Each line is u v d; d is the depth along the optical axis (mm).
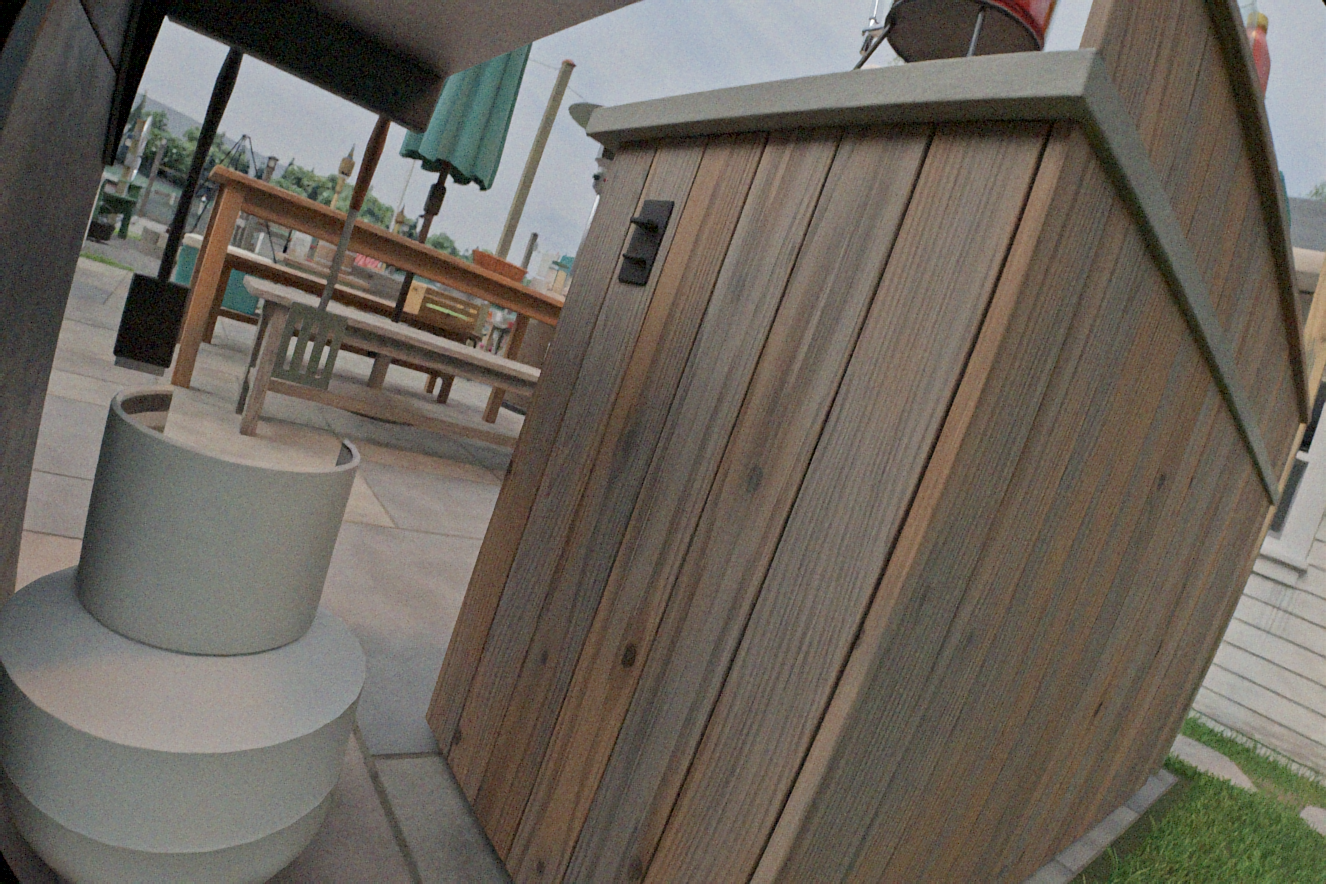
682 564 638
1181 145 564
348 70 788
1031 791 892
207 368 2563
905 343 503
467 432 2533
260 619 492
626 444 735
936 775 629
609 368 790
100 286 3334
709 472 630
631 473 718
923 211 513
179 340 2772
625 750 638
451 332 3920
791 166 632
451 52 744
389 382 3886
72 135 421
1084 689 892
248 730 462
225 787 449
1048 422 537
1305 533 2627
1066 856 1253
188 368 2165
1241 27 551
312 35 751
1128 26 446
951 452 460
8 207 307
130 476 434
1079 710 910
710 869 534
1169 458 810
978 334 468
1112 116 441
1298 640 2573
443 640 1255
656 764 604
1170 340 682
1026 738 783
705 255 700
